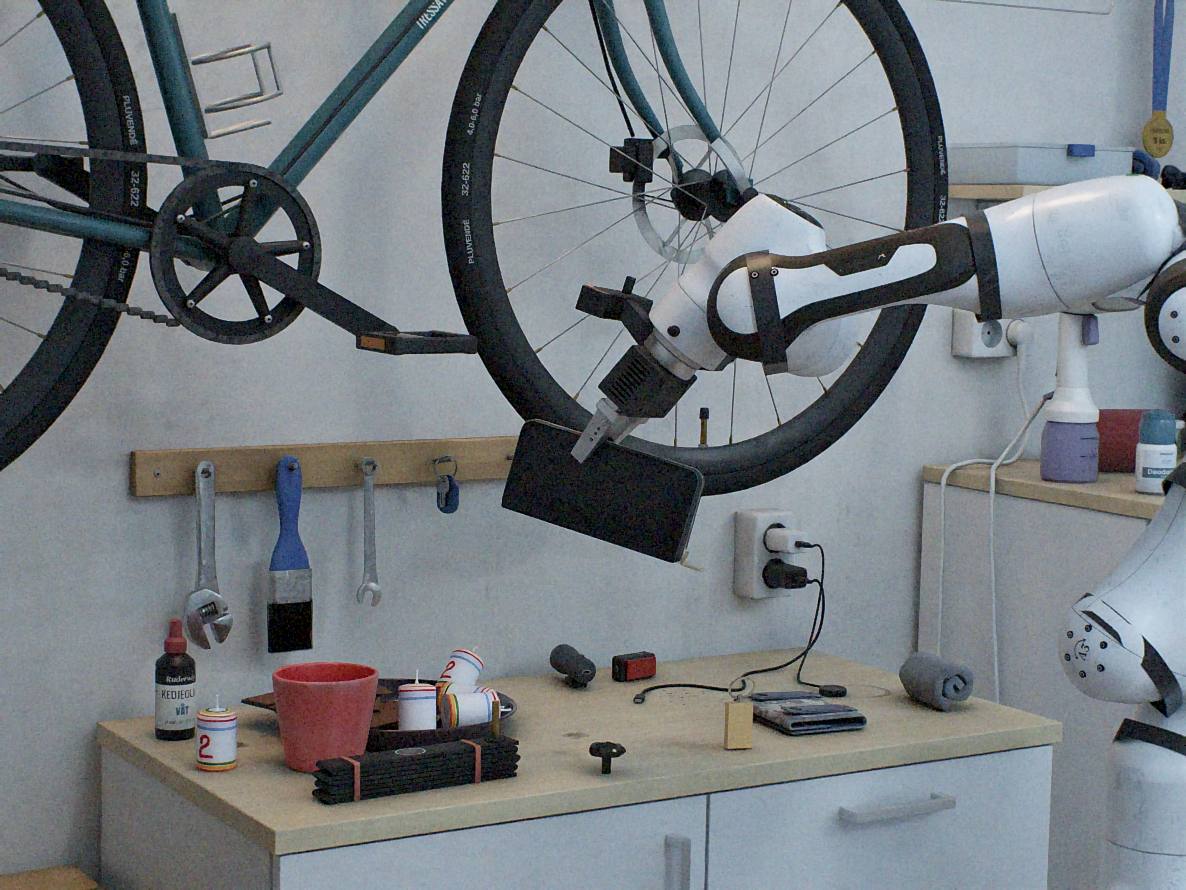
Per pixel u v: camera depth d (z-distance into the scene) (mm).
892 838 2406
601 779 2212
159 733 2340
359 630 2601
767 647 2922
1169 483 2028
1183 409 3286
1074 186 1968
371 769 2118
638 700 2557
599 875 2207
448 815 2102
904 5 2935
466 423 2649
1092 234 1934
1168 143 3143
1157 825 2025
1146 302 1900
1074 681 2003
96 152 2063
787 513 2859
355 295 2555
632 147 2468
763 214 2121
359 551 2591
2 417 2084
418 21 2259
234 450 2475
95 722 2441
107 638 2439
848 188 2917
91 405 2403
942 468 2974
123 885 2378
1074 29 3098
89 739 2439
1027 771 2502
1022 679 2860
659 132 2503
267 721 2433
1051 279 1959
